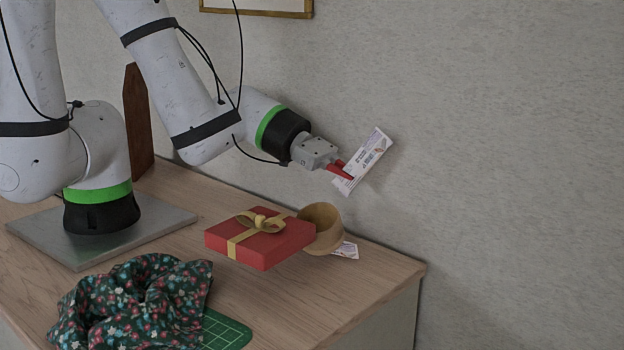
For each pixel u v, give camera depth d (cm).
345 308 83.2
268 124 100.5
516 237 85.9
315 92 108.5
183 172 142.6
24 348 82.1
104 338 68.9
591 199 76.4
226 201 123.8
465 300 95.8
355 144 104.6
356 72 99.9
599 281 78.5
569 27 72.7
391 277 92.2
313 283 90.1
